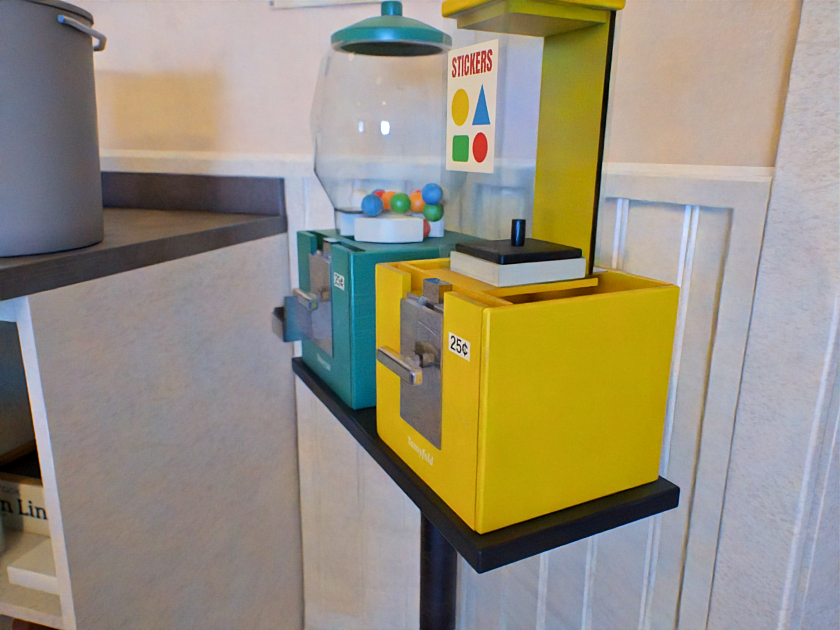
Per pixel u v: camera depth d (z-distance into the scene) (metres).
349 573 1.206
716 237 0.586
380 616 1.209
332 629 1.246
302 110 1.009
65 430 0.670
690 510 0.649
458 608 1.126
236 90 1.035
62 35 0.638
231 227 0.914
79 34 0.663
